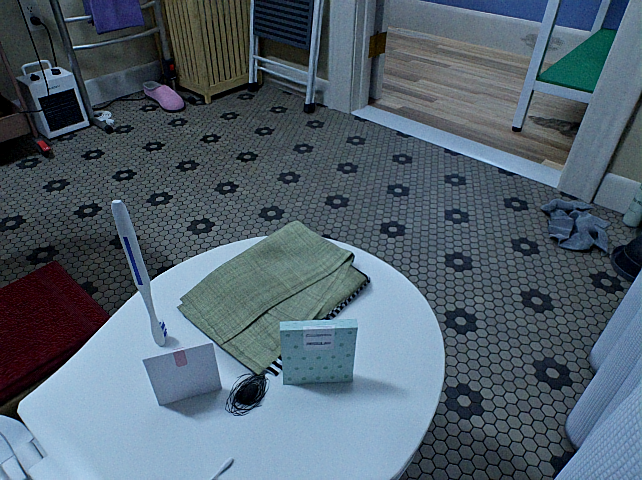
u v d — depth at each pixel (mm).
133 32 2119
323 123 1978
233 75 2175
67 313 816
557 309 1158
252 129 1930
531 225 1429
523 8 2593
